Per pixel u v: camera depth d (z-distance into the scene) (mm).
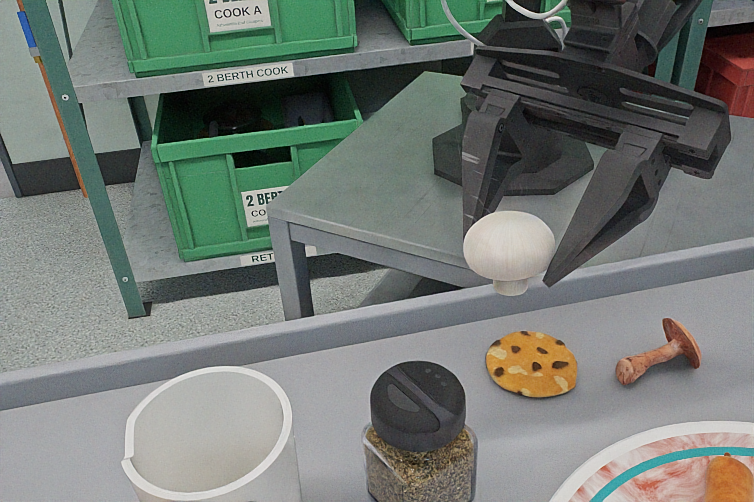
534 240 374
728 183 872
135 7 1182
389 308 513
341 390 485
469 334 523
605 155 366
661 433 414
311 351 516
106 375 489
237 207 1421
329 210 874
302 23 1244
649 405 459
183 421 382
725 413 451
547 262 380
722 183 873
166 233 1575
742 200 840
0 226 1868
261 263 1514
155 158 1332
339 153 993
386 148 998
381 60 1305
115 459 448
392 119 1072
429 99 1124
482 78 431
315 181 934
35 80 1822
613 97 399
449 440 355
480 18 1288
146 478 358
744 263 559
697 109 361
